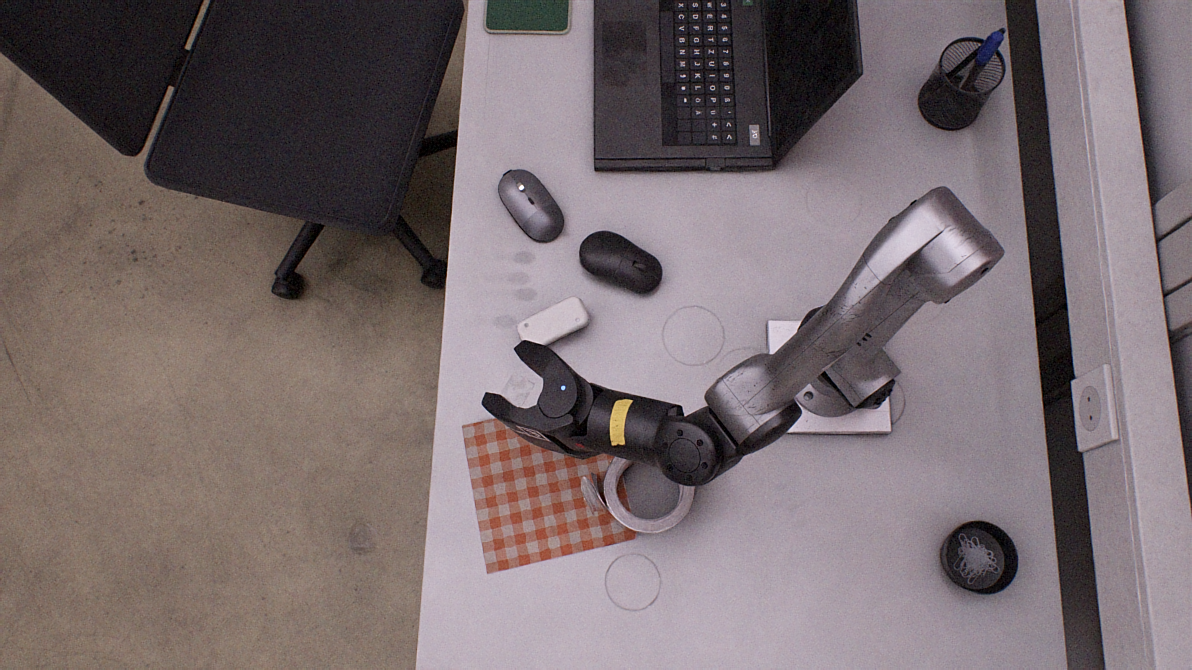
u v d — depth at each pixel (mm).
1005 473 1208
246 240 2110
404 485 1958
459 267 1296
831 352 818
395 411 2000
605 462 1220
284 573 1915
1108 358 1093
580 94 1364
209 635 1885
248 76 1691
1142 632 1008
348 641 1877
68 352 2047
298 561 1921
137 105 1604
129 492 1964
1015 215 1302
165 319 2064
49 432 2001
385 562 1917
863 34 1381
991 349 1252
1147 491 1032
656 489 1211
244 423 1999
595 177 1328
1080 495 1316
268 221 2121
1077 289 1172
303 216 1641
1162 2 1147
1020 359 1248
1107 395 1075
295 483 1963
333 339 2045
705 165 1314
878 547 1187
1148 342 1076
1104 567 1089
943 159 1326
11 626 1897
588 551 1192
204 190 1651
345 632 1882
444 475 1221
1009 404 1232
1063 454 1369
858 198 1313
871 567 1181
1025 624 1159
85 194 2147
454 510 1209
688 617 1168
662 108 1337
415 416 1996
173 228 2120
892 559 1183
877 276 777
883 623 1162
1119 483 1062
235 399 2013
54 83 1428
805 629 1162
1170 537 1019
